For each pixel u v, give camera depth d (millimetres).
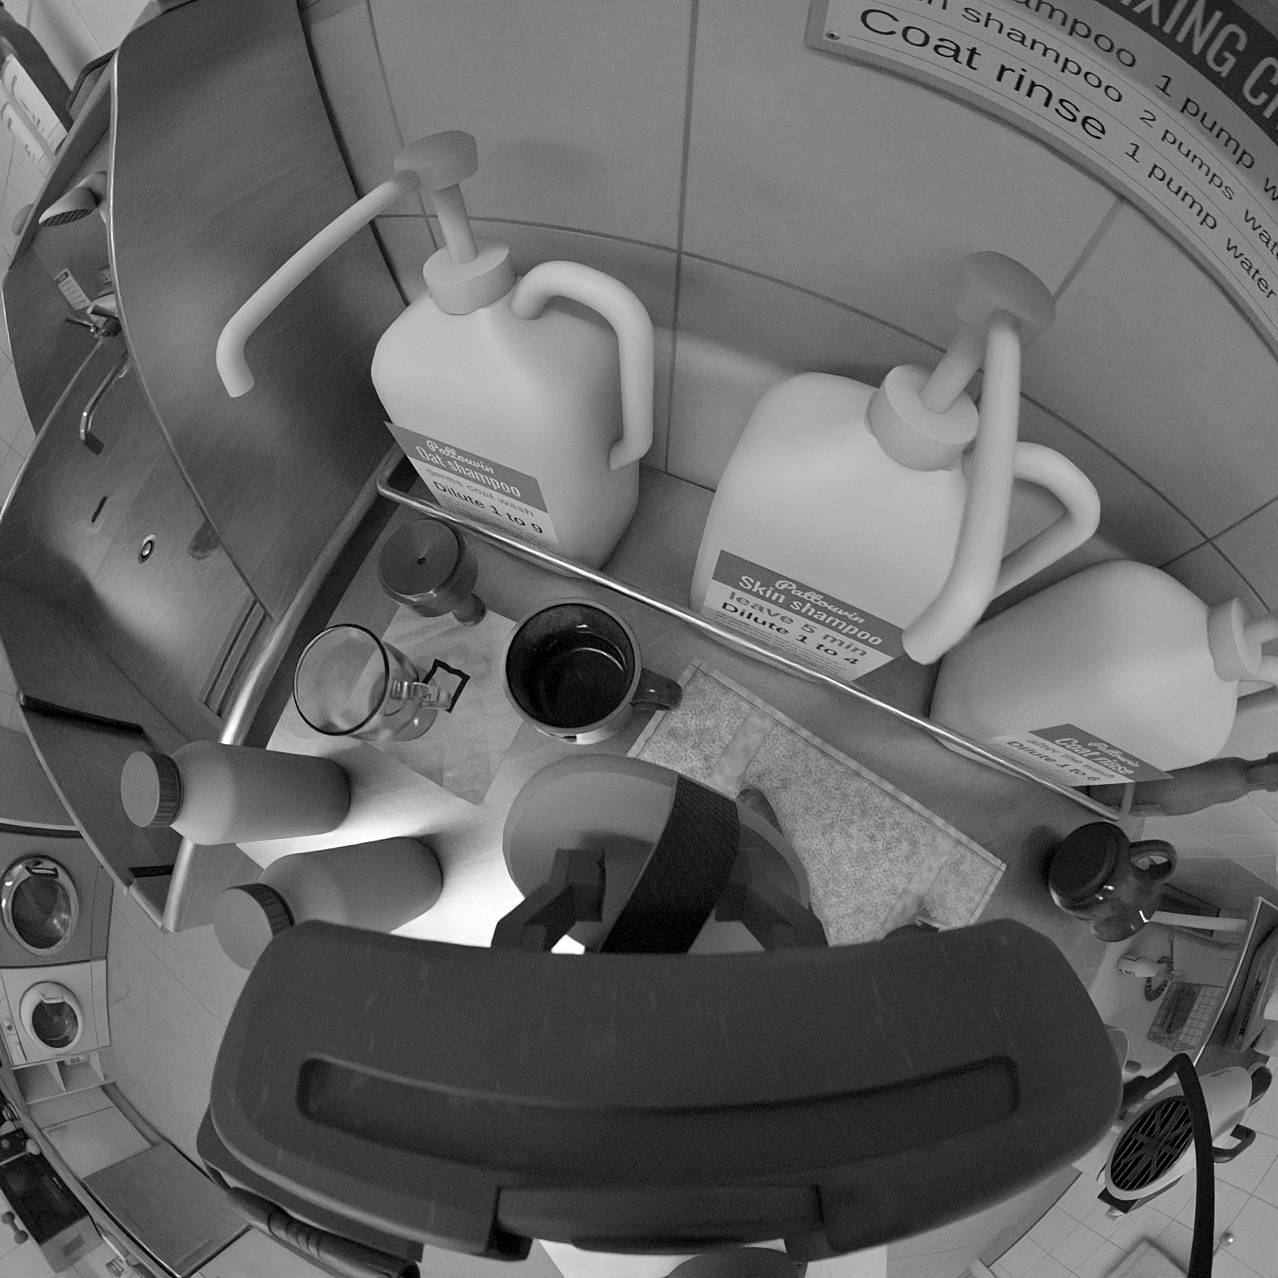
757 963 103
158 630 856
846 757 417
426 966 98
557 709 417
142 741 668
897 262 199
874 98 116
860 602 263
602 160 200
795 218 201
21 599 582
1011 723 310
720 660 439
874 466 206
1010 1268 509
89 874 965
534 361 232
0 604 460
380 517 487
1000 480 101
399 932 377
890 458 203
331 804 371
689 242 240
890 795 409
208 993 1053
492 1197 52
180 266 155
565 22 105
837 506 219
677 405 390
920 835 401
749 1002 93
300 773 339
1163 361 151
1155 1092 765
